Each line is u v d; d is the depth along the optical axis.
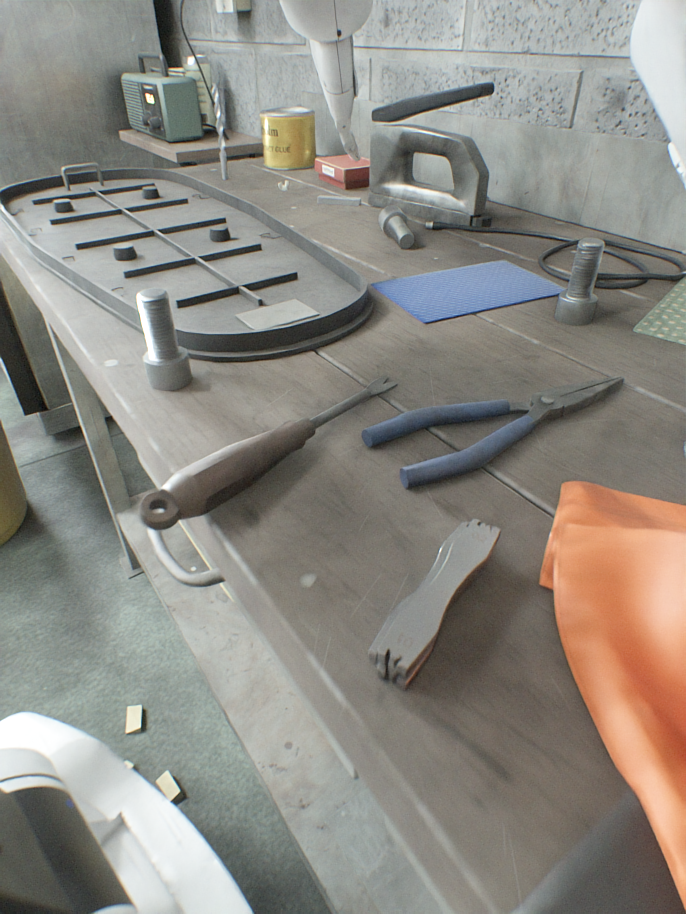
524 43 0.694
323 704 0.236
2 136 1.296
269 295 0.523
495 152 0.770
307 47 1.033
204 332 0.427
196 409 0.380
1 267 1.421
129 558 1.290
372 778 0.216
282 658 0.266
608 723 0.199
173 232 0.683
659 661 0.223
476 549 0.246
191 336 0.430
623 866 0.170
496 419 0.367
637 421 0.364
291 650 0.248
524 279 0.556
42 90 1.296
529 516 0.295
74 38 1.283
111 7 1.293
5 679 1.104
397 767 0.197
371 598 0.254
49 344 1.576
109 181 0.908
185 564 1.095
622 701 0.201
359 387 0.401
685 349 0.442
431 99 0.662
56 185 0.878
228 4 1.115
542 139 0.708
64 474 1.605
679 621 0.221
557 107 0.687
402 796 0.195
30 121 1.311
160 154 1.204
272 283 0.543
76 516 1.468
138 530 1.169
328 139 1.057
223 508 0.302
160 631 1.188
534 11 0.671
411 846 0.206
